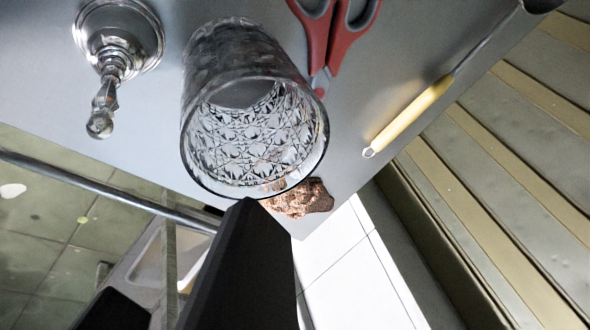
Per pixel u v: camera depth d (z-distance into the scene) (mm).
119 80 198
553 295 743
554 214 794
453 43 317
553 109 875
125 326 120
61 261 1260
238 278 78
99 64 211
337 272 945
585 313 708
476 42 322
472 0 295
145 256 1144
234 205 104
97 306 117
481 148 974
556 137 862
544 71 941
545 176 846
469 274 880
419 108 334
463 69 337
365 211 951
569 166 820
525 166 875
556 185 822
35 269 1253
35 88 254
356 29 275
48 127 274
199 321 65
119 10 225
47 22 231
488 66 343
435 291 876
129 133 294
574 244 761
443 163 1046
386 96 335
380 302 820
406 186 1111
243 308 74
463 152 1029
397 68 319
